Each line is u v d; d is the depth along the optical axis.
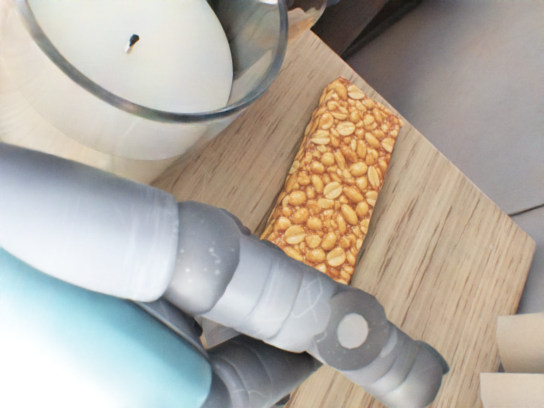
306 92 0.297
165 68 0.200
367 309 0.120
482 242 0.332
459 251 0.321
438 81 0.722
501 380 0.184
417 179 0.319
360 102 0.293
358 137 0.287
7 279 0.087
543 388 0.171
